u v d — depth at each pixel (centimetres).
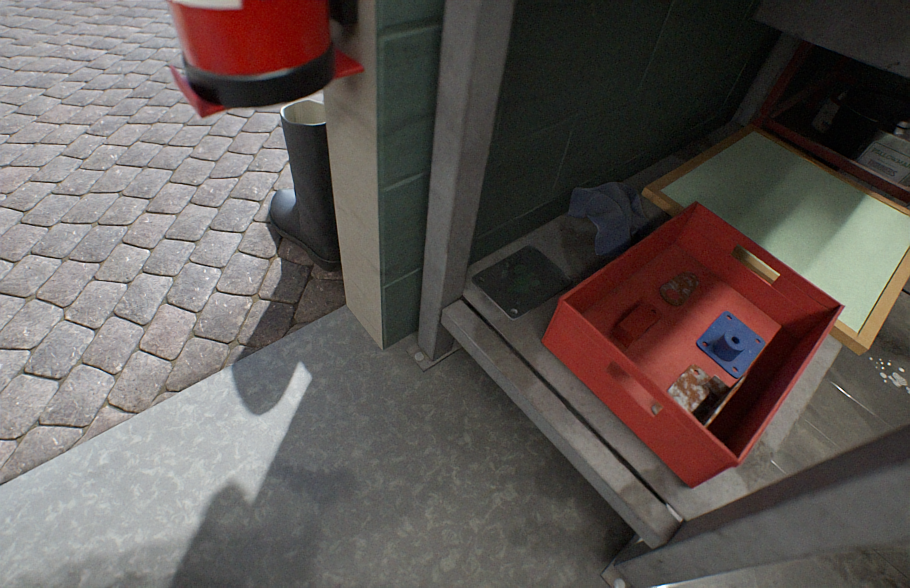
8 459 68.6
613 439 62.2
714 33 91.5
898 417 88.1
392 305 79.9
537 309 76.3
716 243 80.8
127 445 71.8
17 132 125.8
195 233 104.9
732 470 60.1
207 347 85.7
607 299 77.3
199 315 90.7
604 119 85.0
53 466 68.2
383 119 51.5
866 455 31.1
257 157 125.7
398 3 42.6
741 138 120.2
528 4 53.5
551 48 61.6
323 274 100.3
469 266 81.2
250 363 84.5
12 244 97.6
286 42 37.9
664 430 56.8
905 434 29.3
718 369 69.6
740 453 49.7
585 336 61.8
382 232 65.3
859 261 90.2
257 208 112.3
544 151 78.6
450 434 79.3
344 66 47.8
